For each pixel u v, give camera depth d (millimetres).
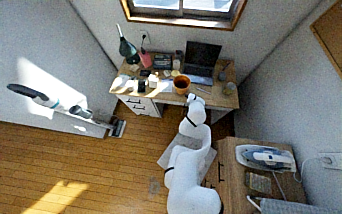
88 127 1149
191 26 863
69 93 912
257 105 1070
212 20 879
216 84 981
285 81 806
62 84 851
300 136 661
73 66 917
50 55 754
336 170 498
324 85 579
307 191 594
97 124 1208
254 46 951
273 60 943
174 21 869
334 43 553
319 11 646
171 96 926
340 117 507
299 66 720
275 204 414
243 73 1263
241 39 911
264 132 941
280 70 860
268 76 976
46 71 743
